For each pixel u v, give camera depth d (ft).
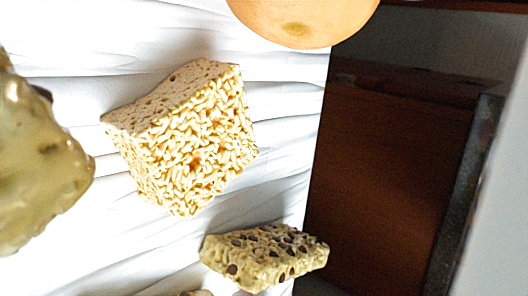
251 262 0.618
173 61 0.523
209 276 0.732
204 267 0.712
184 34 0.525
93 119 0.453
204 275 0.719
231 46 0.606
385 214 2.464
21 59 0.375
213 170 0.544
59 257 0.468
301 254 0.727
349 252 2.679
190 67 0.536
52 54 0.397
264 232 0.781
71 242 0.475
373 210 2.509
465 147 2.071
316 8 0.453
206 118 0.500
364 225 2.569
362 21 0.501
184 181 0.497
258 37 0.652
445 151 2.173
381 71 3.025
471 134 2.042
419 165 2.275
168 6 0.493
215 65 0.532
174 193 0.495
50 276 0.465
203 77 0.508
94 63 0.435
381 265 2.549
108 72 0.452
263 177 0.787
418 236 2.360
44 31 0.385
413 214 2.353
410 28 4.401
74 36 0.409
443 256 2.252
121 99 0.476
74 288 0.497
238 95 0.537
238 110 0.551
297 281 2.822
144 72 0.491
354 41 4.828
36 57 0.385
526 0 3.766
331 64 3.123
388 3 4.457
